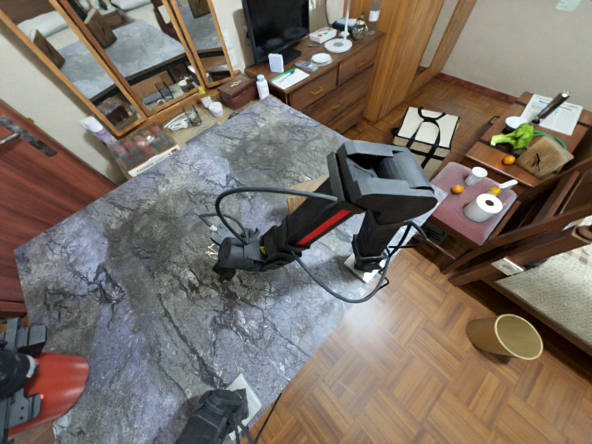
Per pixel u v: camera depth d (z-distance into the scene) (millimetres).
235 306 578
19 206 938
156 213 762
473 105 2174
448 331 1217
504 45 1925
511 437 988
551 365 1104
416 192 226
